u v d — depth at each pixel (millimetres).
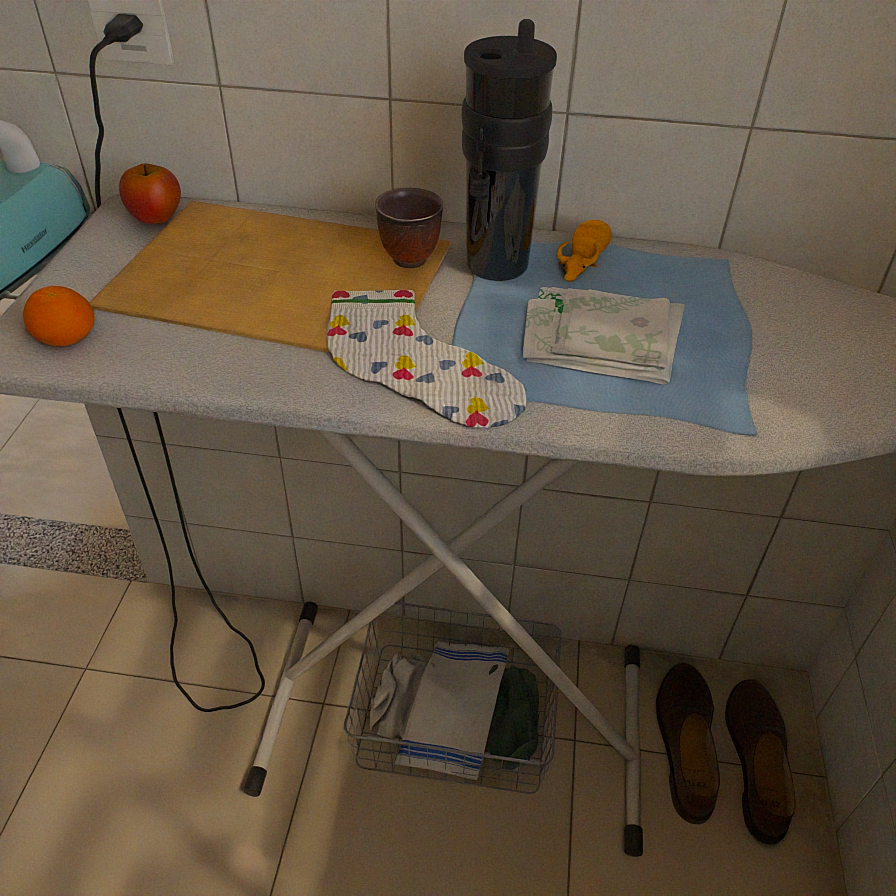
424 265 977
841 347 887
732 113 940
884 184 968
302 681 1584
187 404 818
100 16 962
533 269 982
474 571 1559
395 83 971
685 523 1391
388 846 1374
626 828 1381
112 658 1611
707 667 1622
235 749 1487
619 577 1510
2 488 1918
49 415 2095
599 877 1346
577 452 786
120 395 824
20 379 831
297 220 1045
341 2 920
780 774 1448
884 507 1304
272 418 814
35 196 986
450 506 1447
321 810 1413
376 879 1338
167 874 1337
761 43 887
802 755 1499
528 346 870
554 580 1542
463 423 789
